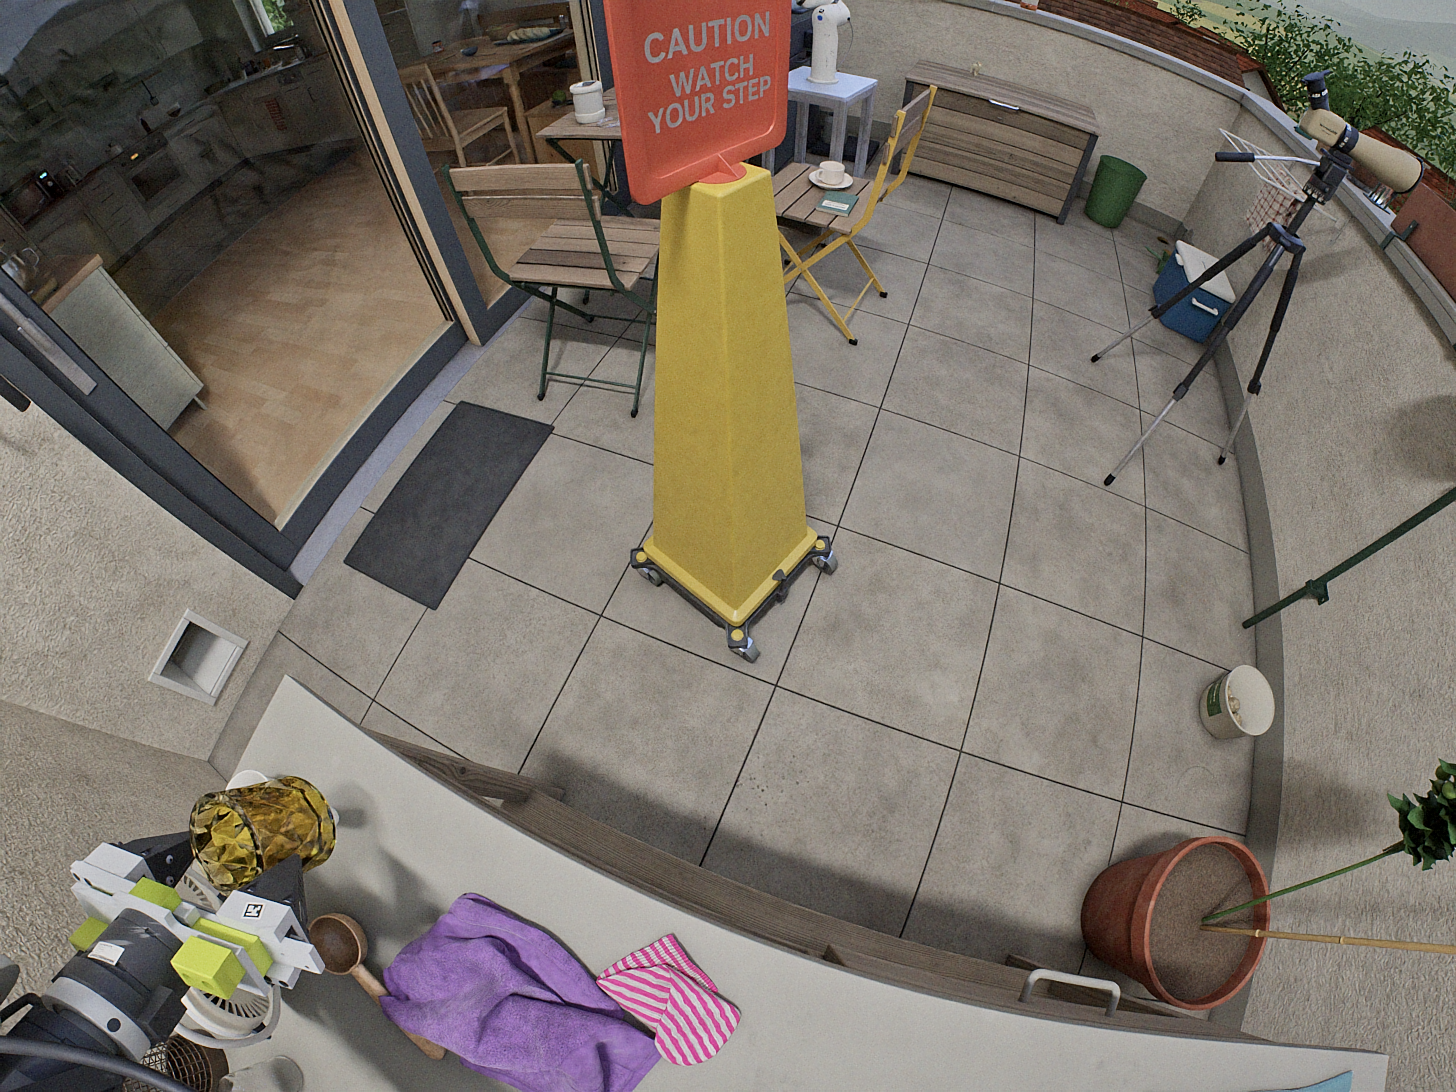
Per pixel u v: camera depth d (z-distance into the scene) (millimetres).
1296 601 1174
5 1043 60
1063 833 1118
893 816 1166
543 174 1011
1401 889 534
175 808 832
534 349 1909
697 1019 312
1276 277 1473
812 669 1340
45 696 686
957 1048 299
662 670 1345
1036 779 1186
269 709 427
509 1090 285
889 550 1492
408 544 1518
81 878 166
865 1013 319
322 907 345
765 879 1108
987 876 1086
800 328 1927
